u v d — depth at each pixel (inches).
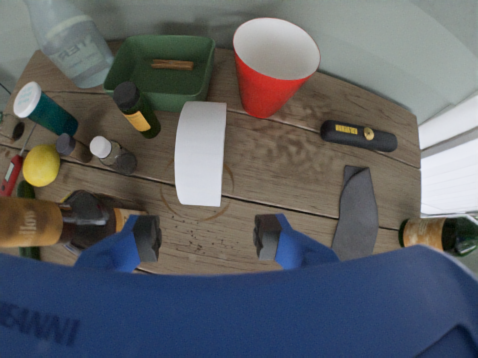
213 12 10.58
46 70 11.92
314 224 11.18
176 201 10.96
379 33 8.58
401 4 6.25
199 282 2.03
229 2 9.43
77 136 11.20
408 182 12.03
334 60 12.19
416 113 13.72
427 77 9.67
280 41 8.98
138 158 11.21
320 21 9.35
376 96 12.97
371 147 11.37
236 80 12.33
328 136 11.00
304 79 7.40
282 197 11.32
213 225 10.88
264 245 3.67
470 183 18.91
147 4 9.77
